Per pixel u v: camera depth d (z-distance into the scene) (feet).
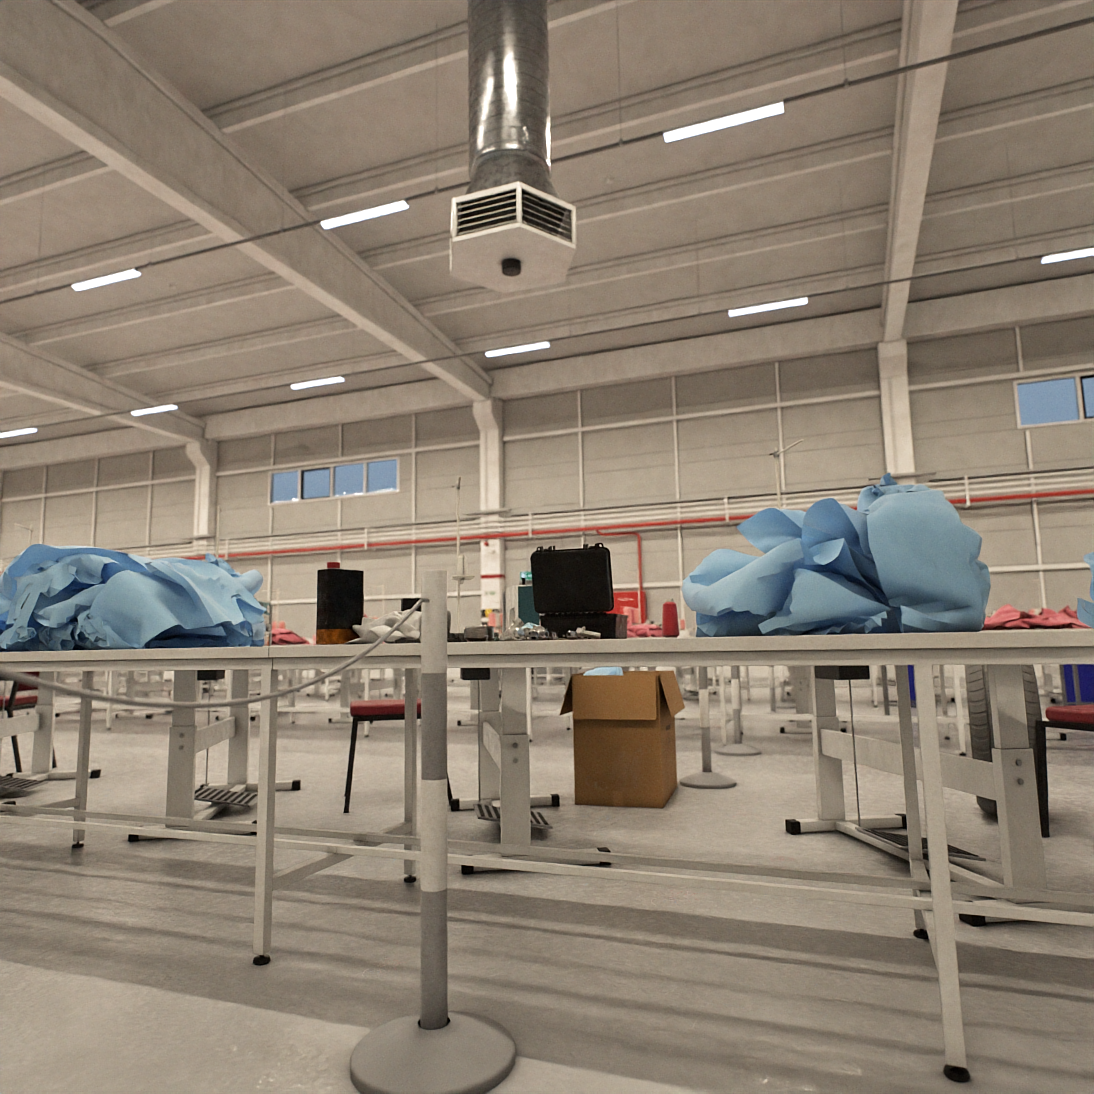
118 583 7.415
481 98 19.534
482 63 19.622
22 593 7.719
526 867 6.414
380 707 12.257
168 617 7.478
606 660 5.414
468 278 20.632
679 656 5.231
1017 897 5.542
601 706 12.073
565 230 20.089
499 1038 4.739
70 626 7.590
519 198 18.209
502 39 19.481
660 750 11.855
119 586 7.408
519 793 8.752
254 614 8.970
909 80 30.652
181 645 8.284
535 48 19.747
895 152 35.940
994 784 7.160
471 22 20.148
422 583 5.025
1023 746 7.074
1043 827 9.745
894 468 50.962
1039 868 6.928
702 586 6.424
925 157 31.521
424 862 4.787
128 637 7.503
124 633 7.485
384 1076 4.364
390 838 7.416
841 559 5.584
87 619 7.440
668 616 7.018
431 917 4.730
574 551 6.475
